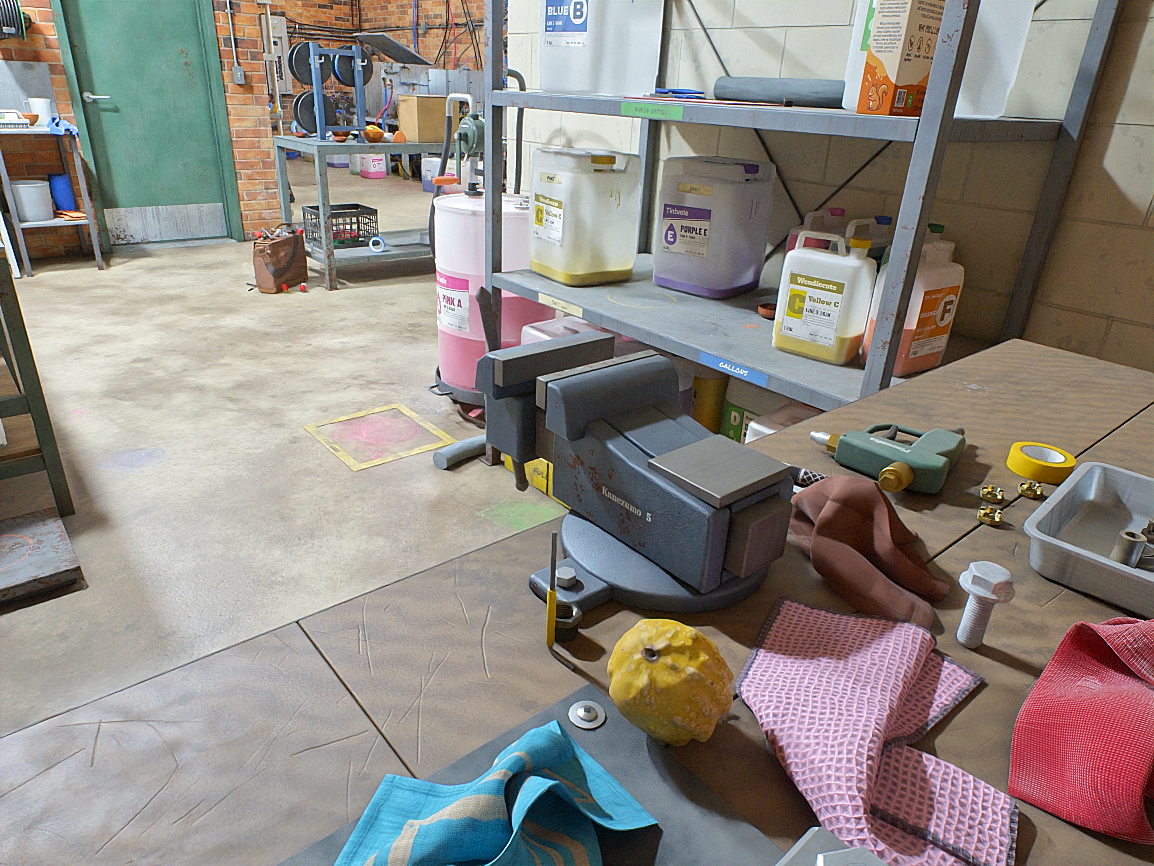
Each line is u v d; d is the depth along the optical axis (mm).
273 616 1888
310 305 4419
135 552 2108
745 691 462
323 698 455
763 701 446
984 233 1904
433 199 3025
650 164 2667
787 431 850
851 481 603
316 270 5207
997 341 1942
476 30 9780
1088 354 1792
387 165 10277
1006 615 560
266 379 3331
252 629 1841
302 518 2309
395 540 2223
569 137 2986
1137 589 555
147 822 375
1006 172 1833
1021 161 1803
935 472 712
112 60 5152
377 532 2257
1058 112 1723
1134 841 383
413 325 4157
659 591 539
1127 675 461
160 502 2355
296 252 4743
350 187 9098
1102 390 1024
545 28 2082
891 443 754
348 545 2188
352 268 5310
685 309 2102
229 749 418
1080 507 704
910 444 833
